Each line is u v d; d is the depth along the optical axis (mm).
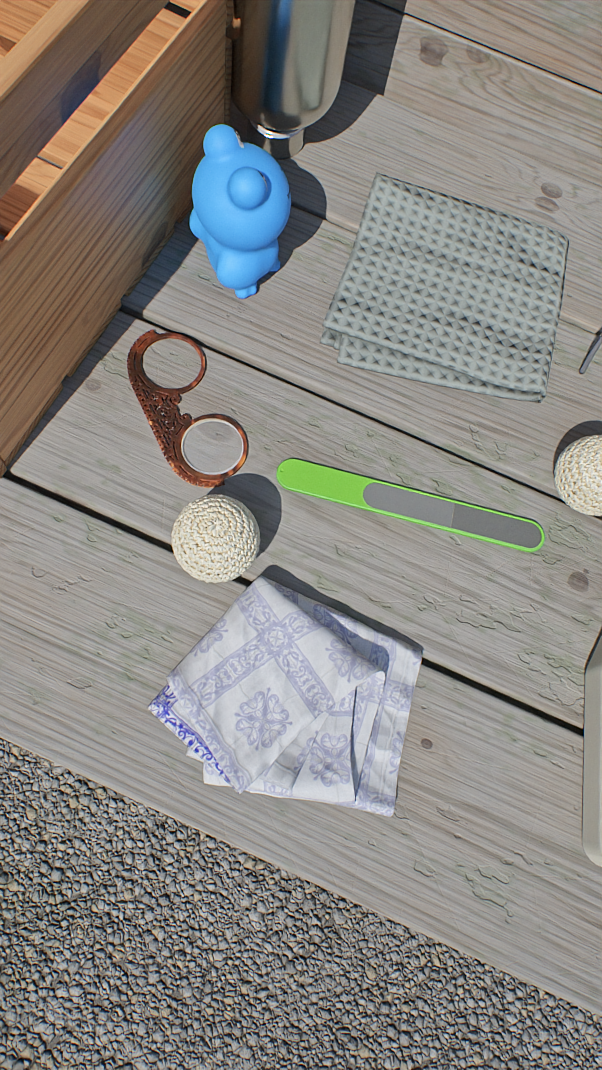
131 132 402
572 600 462
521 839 409
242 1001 1054
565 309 540
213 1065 1024
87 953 1053
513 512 478
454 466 485
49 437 461
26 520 441
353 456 480
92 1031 1022
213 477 461
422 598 451
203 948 1071
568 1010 1095
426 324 507
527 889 400
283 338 504
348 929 1100
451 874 399
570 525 479
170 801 396
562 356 525
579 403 512
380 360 496
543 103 562
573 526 479
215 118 497
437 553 463
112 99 545
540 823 413
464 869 400
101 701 410
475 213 544
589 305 543
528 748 427
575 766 426
